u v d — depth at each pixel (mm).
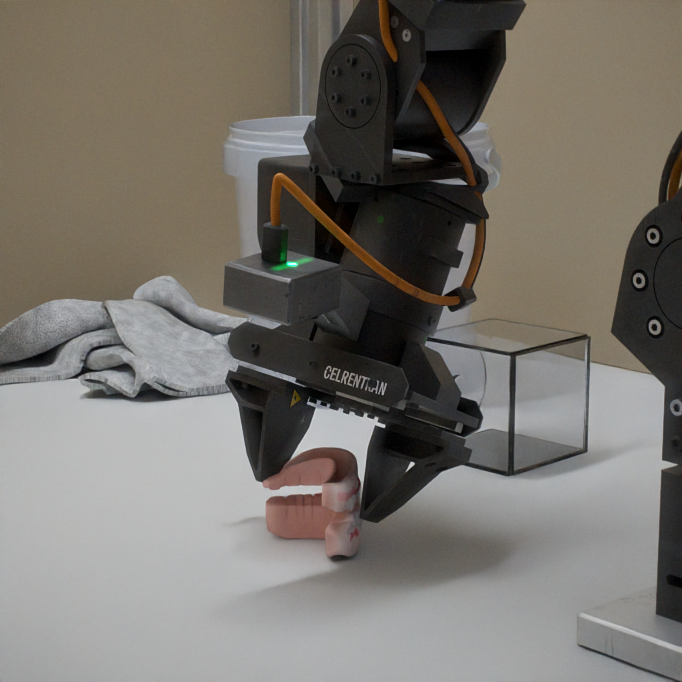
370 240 902
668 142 1274
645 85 1283
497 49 891
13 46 1340
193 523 951
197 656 763
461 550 906
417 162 926
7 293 1369
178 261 1475
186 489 1015
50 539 923
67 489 1015
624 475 1045
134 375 1248
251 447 933
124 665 753
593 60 1317
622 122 1303
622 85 1299
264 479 931
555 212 1366
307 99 1522
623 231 1316
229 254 1510
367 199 913
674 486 753
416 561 889
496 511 973
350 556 897
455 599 834
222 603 828
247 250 1523
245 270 831
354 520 890
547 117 1359
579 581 859
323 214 833
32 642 779
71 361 1307
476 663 756
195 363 1268
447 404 892
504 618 809
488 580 861
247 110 1500
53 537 927
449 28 859
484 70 900
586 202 1340
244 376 943
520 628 797
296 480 919
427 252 893
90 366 1304
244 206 1513
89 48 1385
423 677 740
